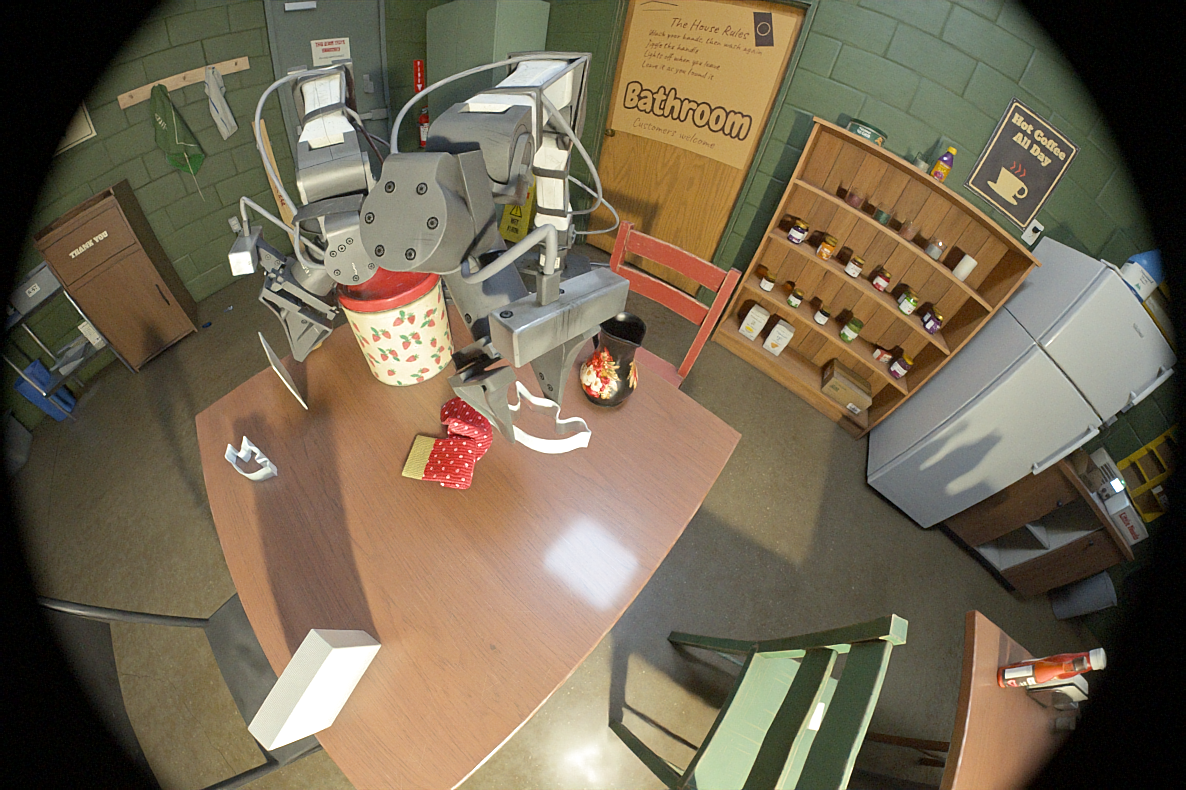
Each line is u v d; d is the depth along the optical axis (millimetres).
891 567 1125
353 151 232
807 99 1032
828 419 1706
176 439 926
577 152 2003
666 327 1981
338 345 538
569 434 499
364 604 295
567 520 412
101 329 737
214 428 372
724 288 822
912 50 582
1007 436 762
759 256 1543
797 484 1378
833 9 662
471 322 229
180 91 646
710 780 367
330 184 235
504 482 432
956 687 696
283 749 267
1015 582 923
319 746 372
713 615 972
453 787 188
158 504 728
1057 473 647
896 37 587
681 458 501
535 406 331
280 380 462
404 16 1388
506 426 272
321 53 1201
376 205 139
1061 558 665
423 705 240
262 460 349
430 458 427
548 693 275
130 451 787
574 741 670
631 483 461
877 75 758
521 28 1331
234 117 1048
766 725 440
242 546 285
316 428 423
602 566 380
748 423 1578
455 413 483
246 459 355
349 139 231
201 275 1458
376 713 221
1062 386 523
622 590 363
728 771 378
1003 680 225
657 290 959
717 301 854
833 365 1665
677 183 1818
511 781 562
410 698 242
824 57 847
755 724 443
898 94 753
